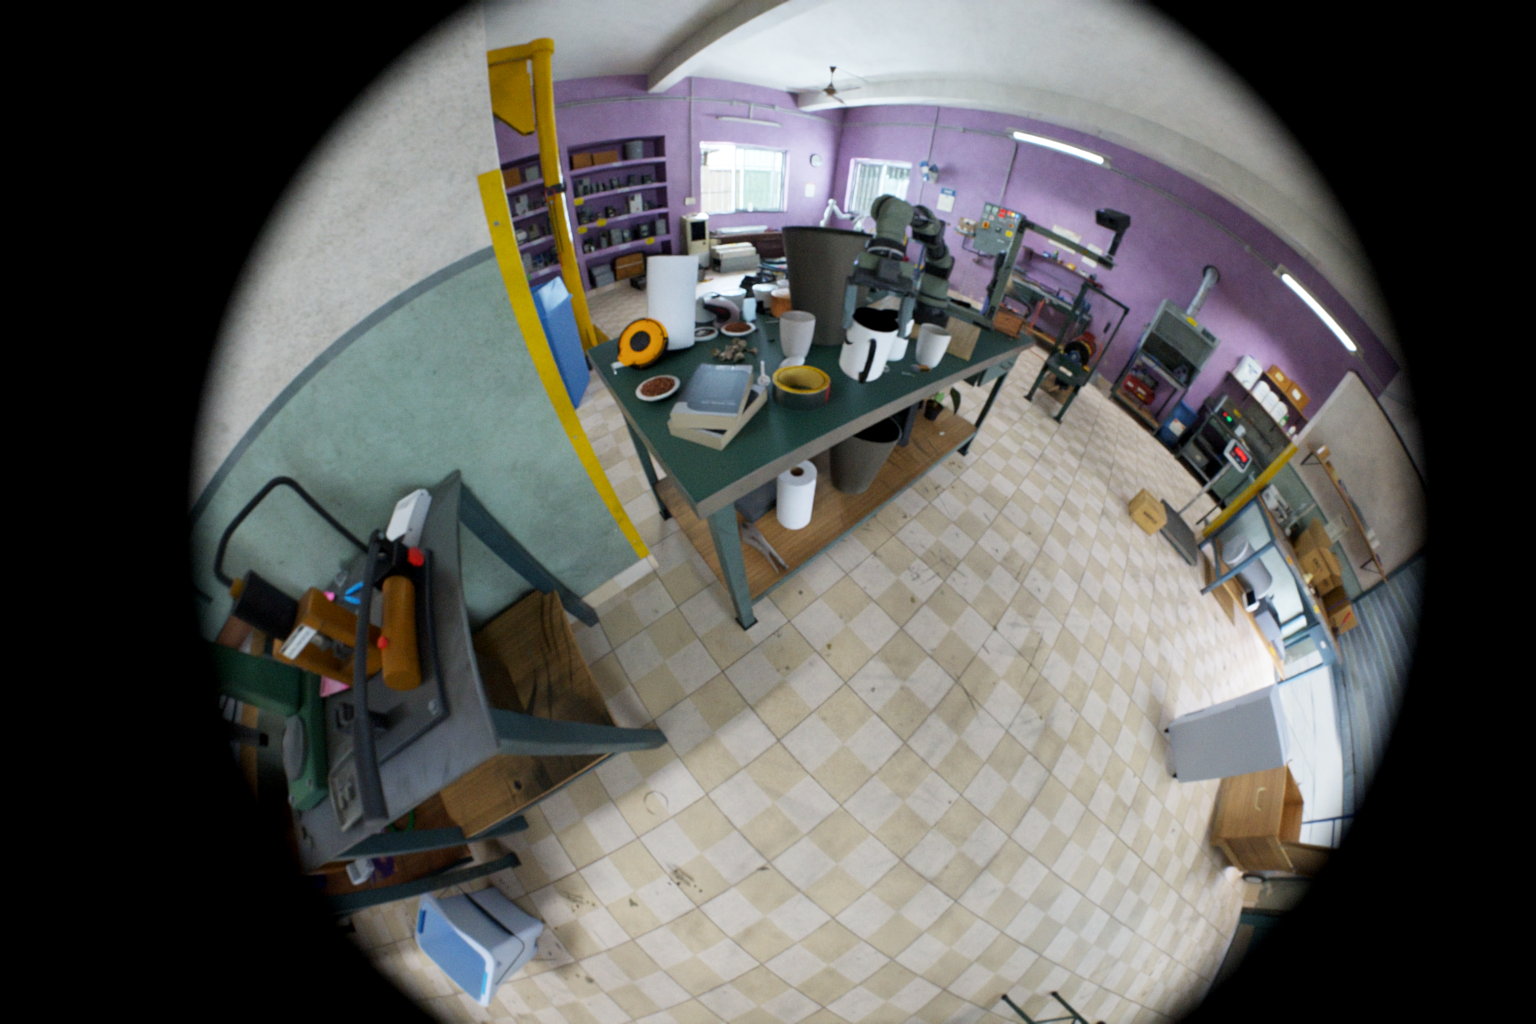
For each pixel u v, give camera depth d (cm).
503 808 41.2
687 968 36.6
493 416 47.2
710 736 90.1
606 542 96.2
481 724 22.8
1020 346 106.8
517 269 33.0
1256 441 160.2
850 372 56.5
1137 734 86.3
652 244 386.4
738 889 59.6
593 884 50.3
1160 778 69.9
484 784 43.1
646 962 34.9
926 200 357.8
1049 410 240.2
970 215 329.7
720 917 52.1
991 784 82.8
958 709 100.3
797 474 106.2
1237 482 180.5
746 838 71.1
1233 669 96.6
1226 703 57.5
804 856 68.8
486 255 26.9
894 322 50.1
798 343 68.3
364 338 16.2
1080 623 121.9
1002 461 184.0
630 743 61.3
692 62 109.6
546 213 236.7
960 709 100.2
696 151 270.6
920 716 98.8
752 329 78.5
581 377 185.8
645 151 251.7
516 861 45.2
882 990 34.1
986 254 356.8
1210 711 63.3
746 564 107.2
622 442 164.9
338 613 13.2
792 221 464.8
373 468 28.0
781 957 44.0
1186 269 149.3
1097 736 89.2
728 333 76.2
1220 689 90.4
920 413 168.8
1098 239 220.5
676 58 104.4
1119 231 40.0
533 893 40.0
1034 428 215.4
